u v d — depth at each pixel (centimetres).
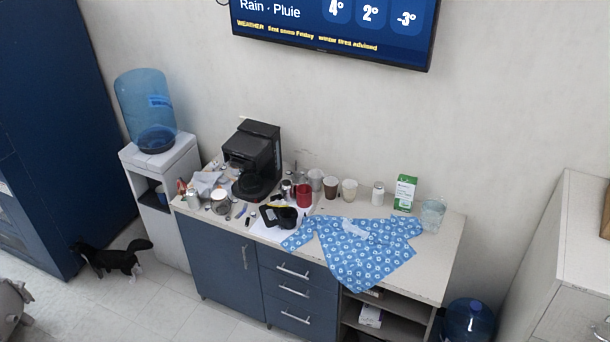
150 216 285.1
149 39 251.2
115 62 275.6
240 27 207.6
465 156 207.7
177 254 300.0
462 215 226.9
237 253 238.2
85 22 265.9
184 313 289.7
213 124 270.3
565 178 183.5
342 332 254.0
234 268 249.2
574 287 145.5
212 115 265.9
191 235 248.2
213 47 234.5
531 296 177.3
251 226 223.8
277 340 274.6
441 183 222.9
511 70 175.3
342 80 212.3
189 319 286.3
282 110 239.8
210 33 229.8
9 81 228.6
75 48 259.1
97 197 306.7
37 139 252.7
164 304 294.9
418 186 230.3
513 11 162.3
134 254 299.2
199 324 283.6
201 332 279.4
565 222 165.2
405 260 205.8
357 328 236.9
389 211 229.9
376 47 184.2
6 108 231.1
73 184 284.9
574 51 161.2
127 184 330.4
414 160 221.7
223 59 236.5
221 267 254.9
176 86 264.6
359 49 188.1
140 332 279.7
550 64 167.5
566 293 148.5
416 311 213.4
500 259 235.4
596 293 143.1
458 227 220.8
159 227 288.6
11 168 242.8
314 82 220.0
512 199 210.3
